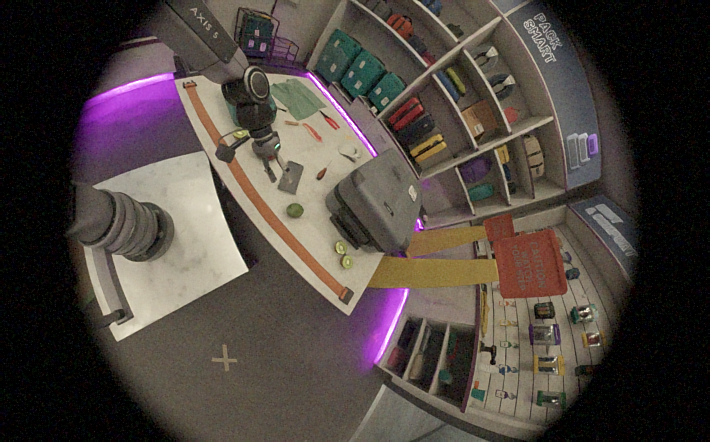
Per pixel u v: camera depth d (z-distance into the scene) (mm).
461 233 1080
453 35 563
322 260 447
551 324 339
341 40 1059
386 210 406
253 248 721
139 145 301
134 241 121
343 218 445
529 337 430
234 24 522
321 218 493
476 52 587
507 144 1068
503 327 672
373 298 1192
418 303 1193
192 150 564
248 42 729
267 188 393
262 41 814
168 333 262
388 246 446
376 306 1184
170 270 227
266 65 1117
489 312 870
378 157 485
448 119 1354
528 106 680
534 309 543
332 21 879
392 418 756
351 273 504
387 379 921
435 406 498
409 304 1252
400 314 1212
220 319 474
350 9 779
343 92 1548
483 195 1378
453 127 1377
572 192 676
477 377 505
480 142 1239
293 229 415
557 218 739
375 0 594
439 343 970
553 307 393
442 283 506
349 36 1077
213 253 336
